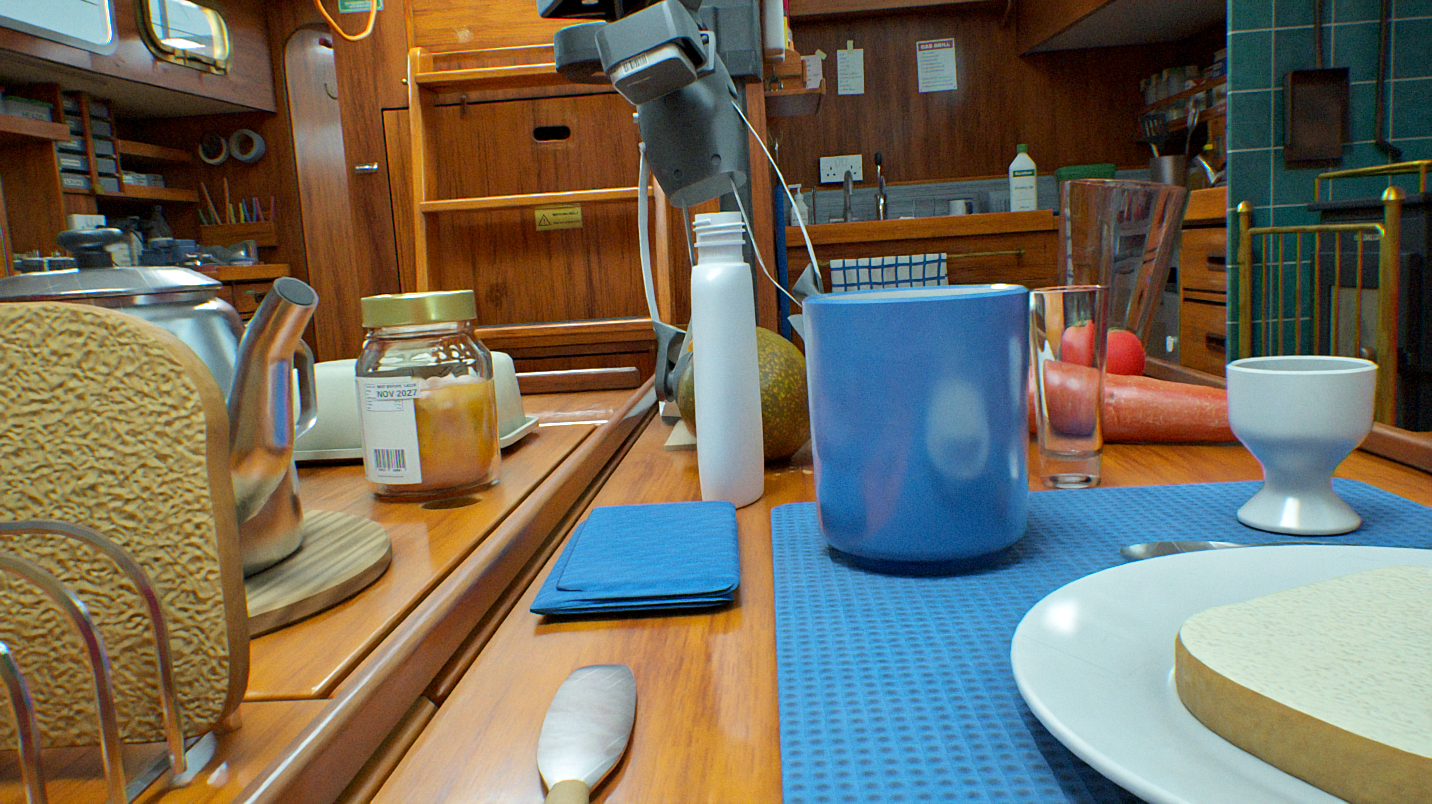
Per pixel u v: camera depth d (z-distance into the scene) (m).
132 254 3.558
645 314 2.249
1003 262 3.239
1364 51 1.360
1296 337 1.259
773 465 0.582
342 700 0.246
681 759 0.249
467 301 0.555
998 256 3.238
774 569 0.383
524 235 2.241
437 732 0.272
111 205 3.735
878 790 0.224
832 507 0.377
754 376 0.495
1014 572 0.363
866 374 0.355
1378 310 1.079
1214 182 2.518
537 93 2.198
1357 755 0.193
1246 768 0.211
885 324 0.349
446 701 0.291
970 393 0.350
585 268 2.243
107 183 3.376
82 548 0.252
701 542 0.395
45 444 0.252
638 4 0.663
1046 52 3.648
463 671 0.319
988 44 3.656
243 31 3.635
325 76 4.015
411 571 0.419
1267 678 0.220
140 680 0.254
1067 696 0.230
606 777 0.243
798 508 0.470
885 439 0.356
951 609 0.331
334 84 4.056
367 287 2.276
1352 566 0.305
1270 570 0.308
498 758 0.255
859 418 0.360
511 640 0.335
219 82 3.483
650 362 2.264
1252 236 1.400
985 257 3.240
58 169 3.140
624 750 0.251
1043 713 0.218
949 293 0.416
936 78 3.681
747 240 1.278
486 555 0.365
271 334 0.345
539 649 0.326
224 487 0.257
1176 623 0.283
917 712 0.260
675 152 0.635
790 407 0.554
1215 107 2.974
